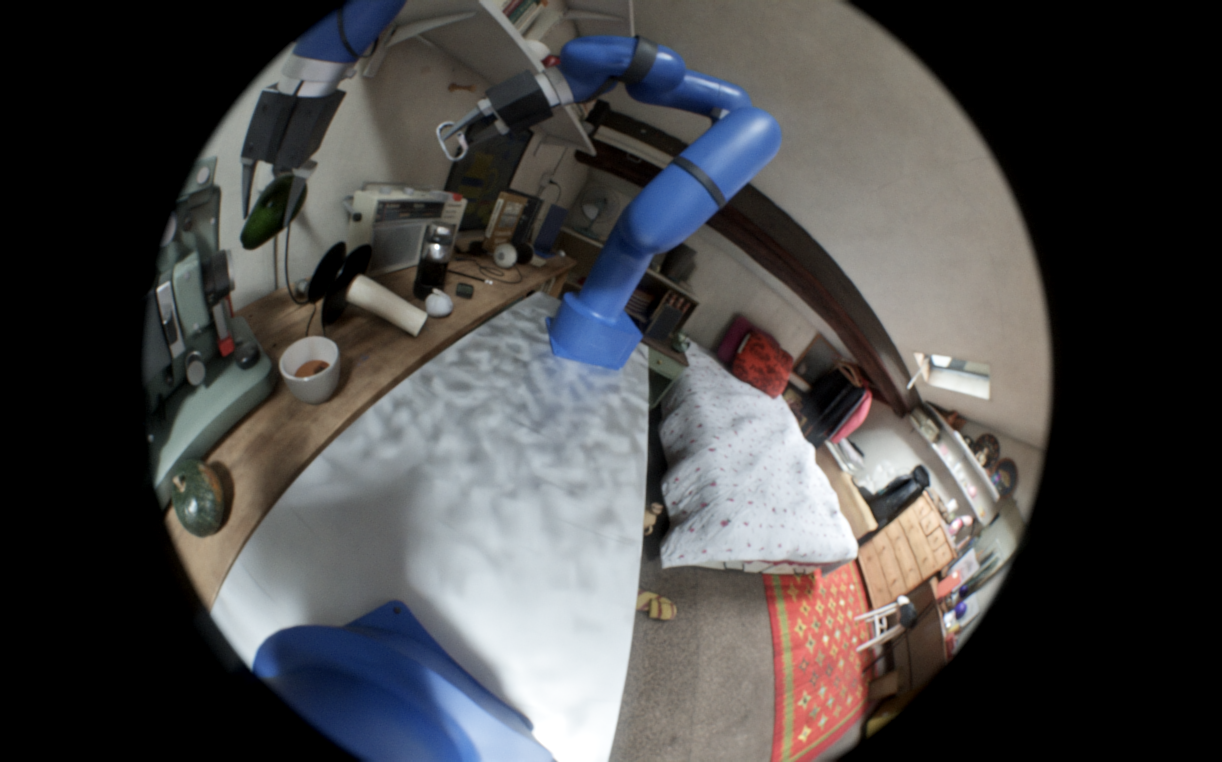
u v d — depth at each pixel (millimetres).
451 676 58
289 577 57
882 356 1385
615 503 257
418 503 165
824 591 1029
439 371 282
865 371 1748
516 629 125
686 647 645
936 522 725
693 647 648
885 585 893
